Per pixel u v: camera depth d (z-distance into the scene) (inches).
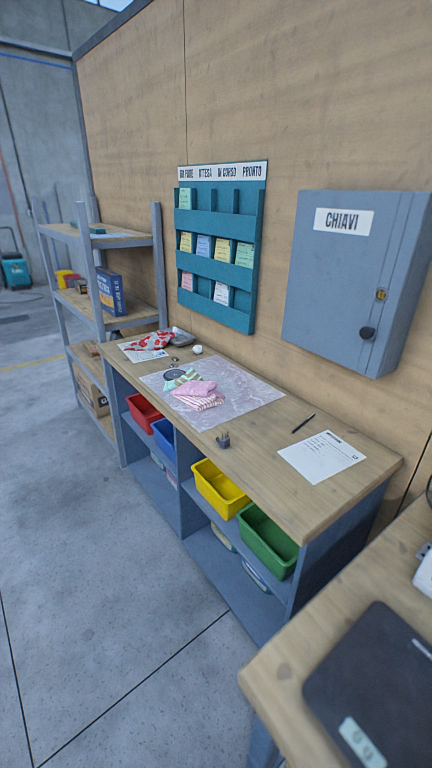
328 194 32.19
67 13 198.85
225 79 43.00
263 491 33.23
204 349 62.66
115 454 89.02
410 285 29.93
